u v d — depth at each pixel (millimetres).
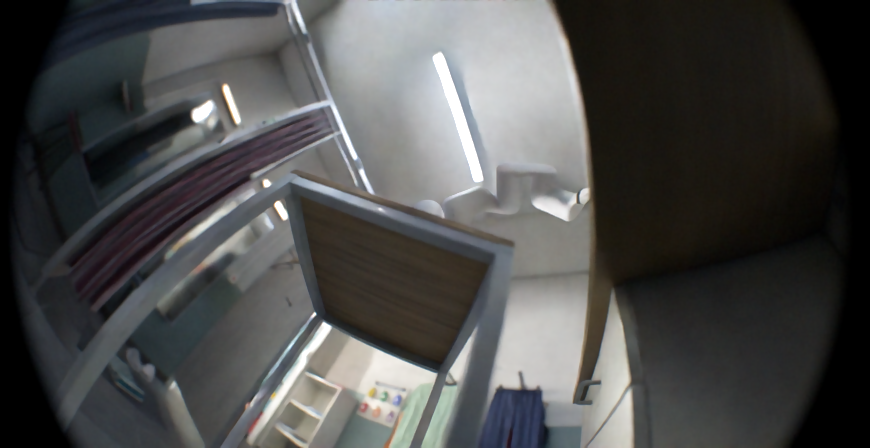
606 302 309
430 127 2206
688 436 89
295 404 1883
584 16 154
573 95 1645
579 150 1857
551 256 2493
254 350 1100
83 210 554
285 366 493
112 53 405
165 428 464
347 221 413
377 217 353
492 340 219
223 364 1040
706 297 184
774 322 85
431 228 340
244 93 1883
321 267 522
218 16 800
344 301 568
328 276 531
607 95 186
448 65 1851
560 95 1685
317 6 1660
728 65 100
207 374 979
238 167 958
